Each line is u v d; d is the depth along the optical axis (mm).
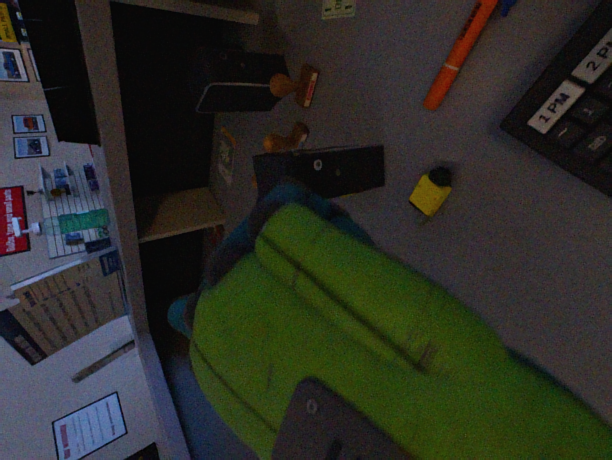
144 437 3078
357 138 430
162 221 832
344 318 68
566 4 233
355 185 370
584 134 227
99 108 501
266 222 78
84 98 532
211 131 855
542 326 293
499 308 322
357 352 66
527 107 248
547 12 243
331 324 70
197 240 1152
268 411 74
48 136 5532
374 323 65
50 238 4112
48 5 420
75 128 551
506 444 53
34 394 3000
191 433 1027
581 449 52
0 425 2793
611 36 200
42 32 433
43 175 4741
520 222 289
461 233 338
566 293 272
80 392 3126
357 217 463
